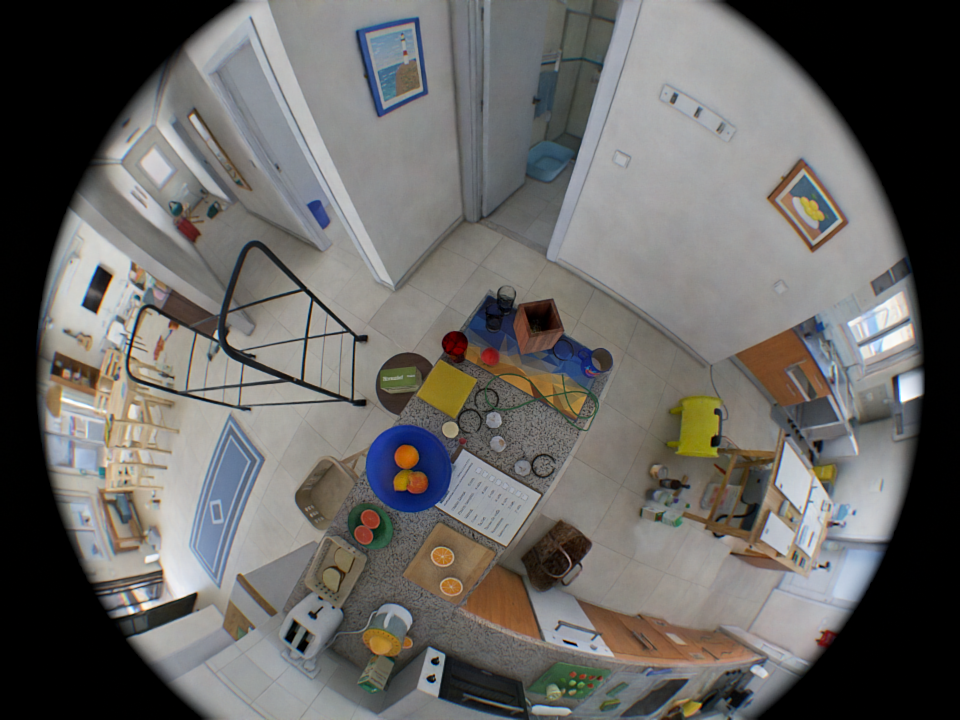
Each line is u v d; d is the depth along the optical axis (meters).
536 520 1.607
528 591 1.187
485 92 1.047
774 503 0.824
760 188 0.558
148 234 0.794
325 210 2.324
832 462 1.196
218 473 1.611
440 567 0.731
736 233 0.857
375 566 0.738
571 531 1.391
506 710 0.395
